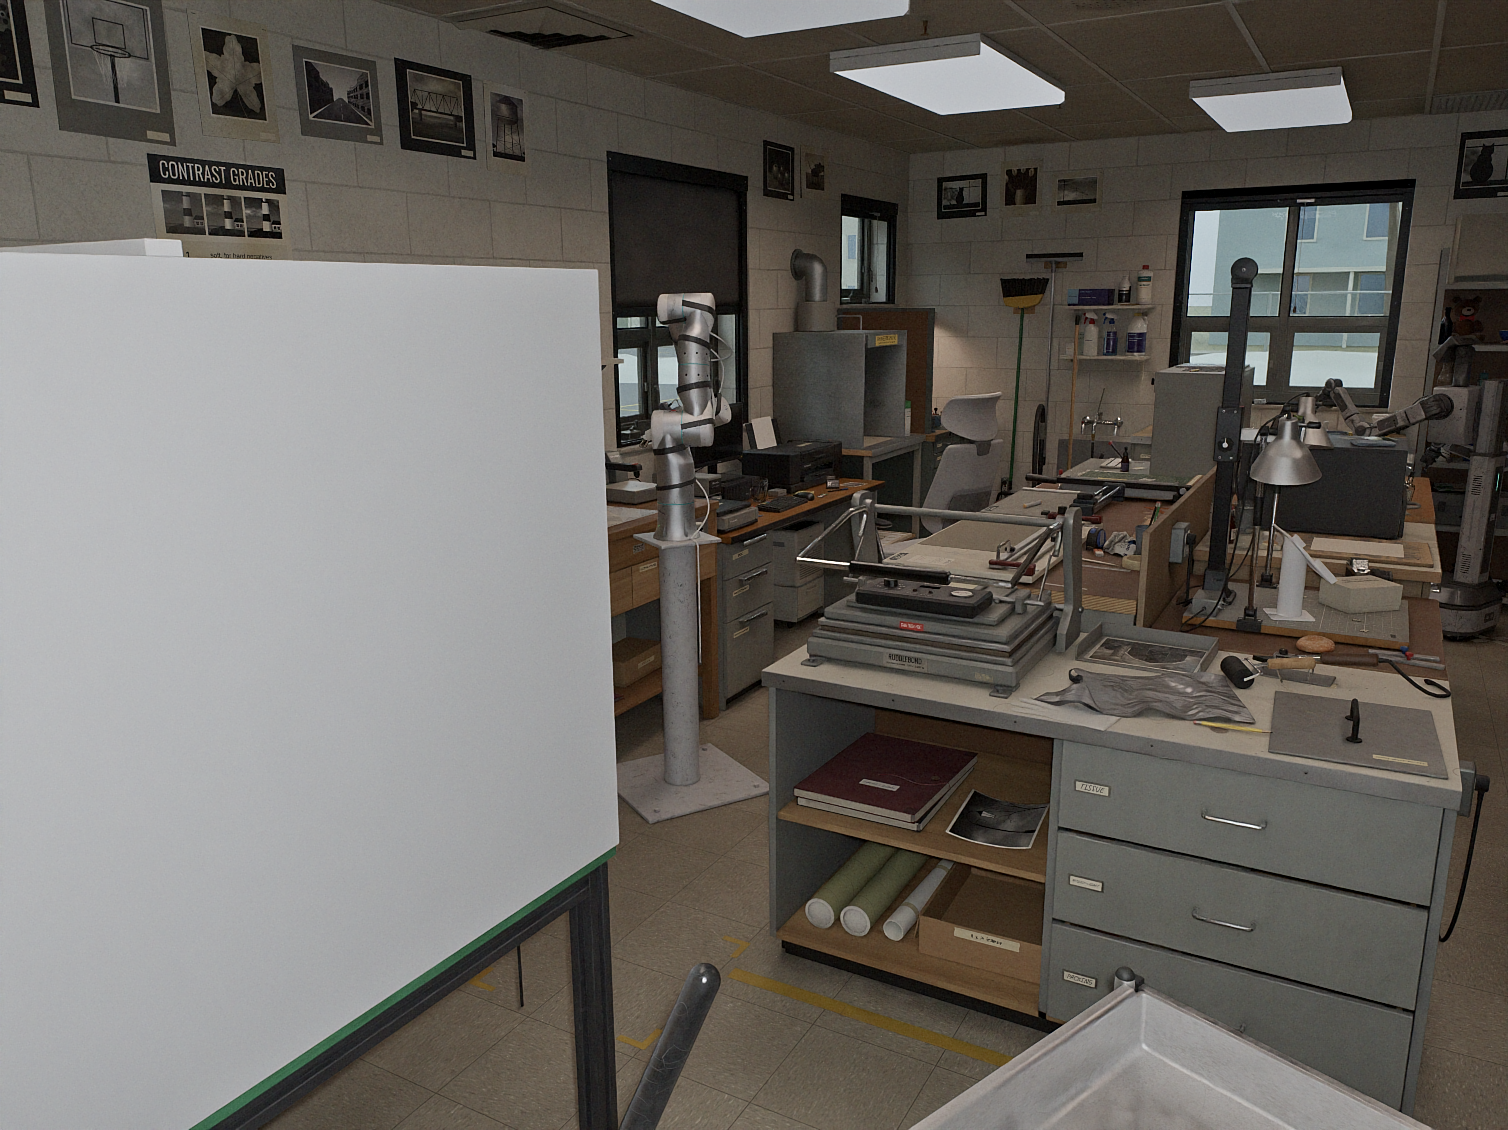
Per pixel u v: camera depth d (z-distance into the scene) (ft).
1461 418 17.676
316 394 3.884
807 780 9.429
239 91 10.399
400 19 11.939
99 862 3.406
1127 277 22.406
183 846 3.640
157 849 3.564
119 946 3.491
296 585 3.900
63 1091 3.389
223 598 3.665
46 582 3.182
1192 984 7.690
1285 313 21.901
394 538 4.252
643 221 16.306
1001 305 23.975
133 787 3.472
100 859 3.407
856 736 10.547
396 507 4.244
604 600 5.412
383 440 4.156
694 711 12.791
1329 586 10.157
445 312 4.345
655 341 17.788
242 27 10.357
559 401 4.972
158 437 3.416
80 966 3.391
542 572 5.001
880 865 10.272
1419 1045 7.096
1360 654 8.286
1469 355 17.833
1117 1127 4.417
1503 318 19.652
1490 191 19.404
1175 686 8.337
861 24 12.869
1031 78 15.147
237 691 3.747
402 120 12.098
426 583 4.417
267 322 3.690
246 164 10.526
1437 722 7.648
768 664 16.260
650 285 16.634
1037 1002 8.472
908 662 8.638
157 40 9.677
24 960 3.247
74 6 9.055
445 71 12.555
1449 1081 8.002
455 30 12.628
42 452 3.134
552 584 5.069
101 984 3.454
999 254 23.778
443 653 4.537
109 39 9.319
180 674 3.565
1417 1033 7.087
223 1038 3.851
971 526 12.260
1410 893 6.887
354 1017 4.347
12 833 3.179
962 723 10.458
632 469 14.464
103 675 3.352
